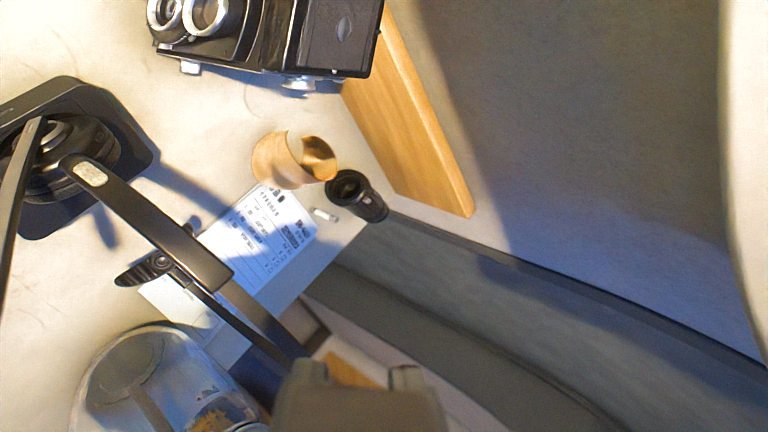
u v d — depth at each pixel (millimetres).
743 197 161
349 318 1432
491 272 967
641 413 987
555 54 345
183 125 392
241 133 430
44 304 340
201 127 403
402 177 547
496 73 392
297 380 162
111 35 346
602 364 951
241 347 463
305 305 1745
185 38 308
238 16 278
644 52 303
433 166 490
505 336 1165
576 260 509
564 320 922
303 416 109
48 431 359
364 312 1435
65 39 327
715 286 414
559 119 386
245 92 427
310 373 166
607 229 444
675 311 470
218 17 270
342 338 1786
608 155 381
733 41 129
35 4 312
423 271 1190
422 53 428
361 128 525
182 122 391
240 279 446
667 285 449
